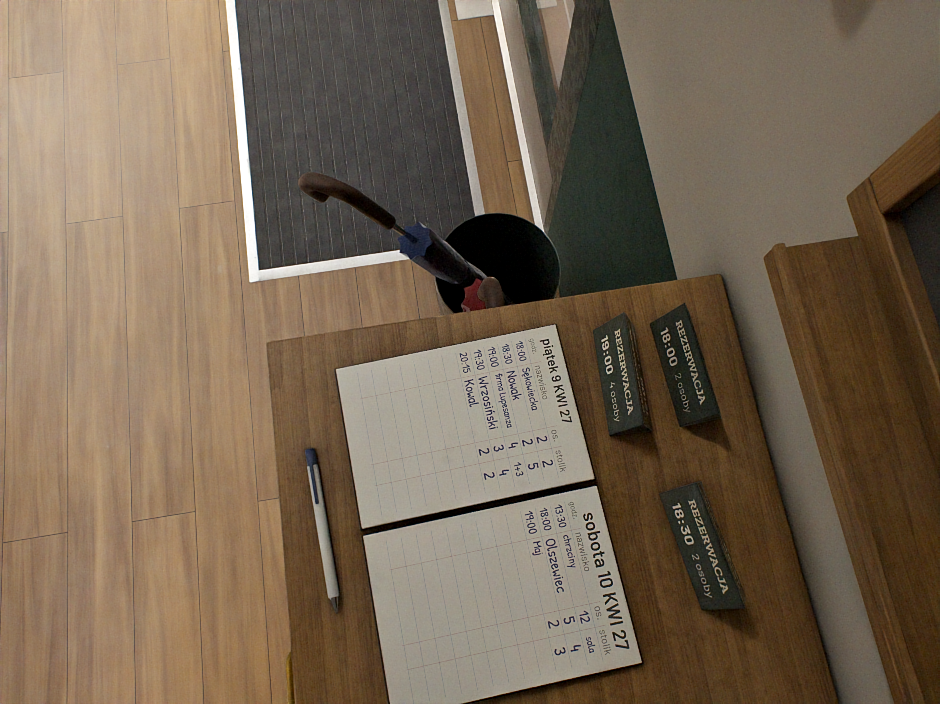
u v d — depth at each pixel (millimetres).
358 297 1723
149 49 1913
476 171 1809
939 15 374
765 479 636
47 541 1580
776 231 576
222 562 1564
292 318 1711
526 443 635
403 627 595
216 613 1536
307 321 1708
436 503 622
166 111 1863
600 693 591
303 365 667
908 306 396
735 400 655
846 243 432
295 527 629
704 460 641
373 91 1868
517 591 602
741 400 655
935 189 378
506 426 639
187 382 1671
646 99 839
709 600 596
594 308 680
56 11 1946
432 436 638
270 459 1622
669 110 771
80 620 1536
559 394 647
